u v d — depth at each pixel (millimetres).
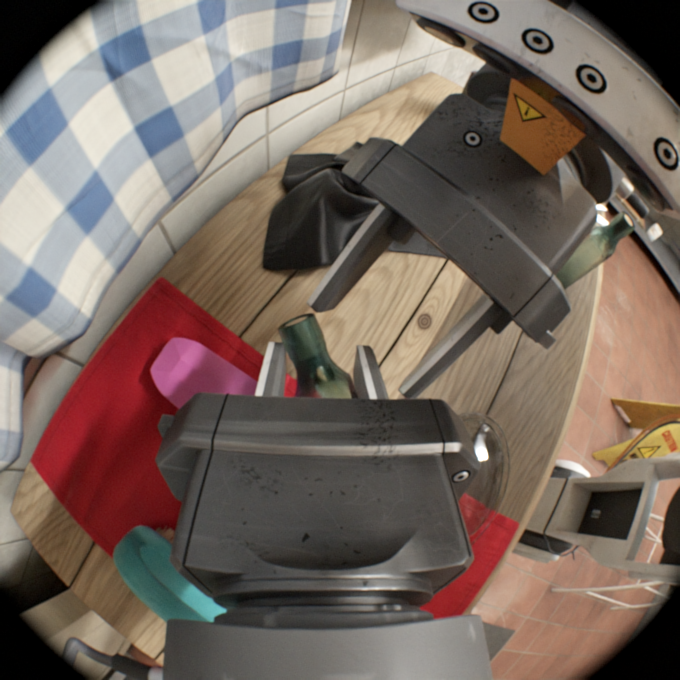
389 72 392
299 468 92
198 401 107
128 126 82
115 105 70
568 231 100
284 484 87
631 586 558
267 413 106
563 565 1012
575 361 313
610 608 906
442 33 53
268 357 158
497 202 109
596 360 1353
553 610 929
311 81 146
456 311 306
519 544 449
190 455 95
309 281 294
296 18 93
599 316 1447
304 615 51
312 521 77
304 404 111
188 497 79
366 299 296
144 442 232
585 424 1236
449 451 99
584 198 94
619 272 1616
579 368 311
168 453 96
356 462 95
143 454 229
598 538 280
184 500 79
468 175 110
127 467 223
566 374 305
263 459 93
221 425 99
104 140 76
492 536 244
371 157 121
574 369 309
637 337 1476
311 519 78
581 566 1012
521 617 918
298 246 285
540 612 926
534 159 92
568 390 300
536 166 95
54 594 325
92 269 98
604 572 1001
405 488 88
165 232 268
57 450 212
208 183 276
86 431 224
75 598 201
